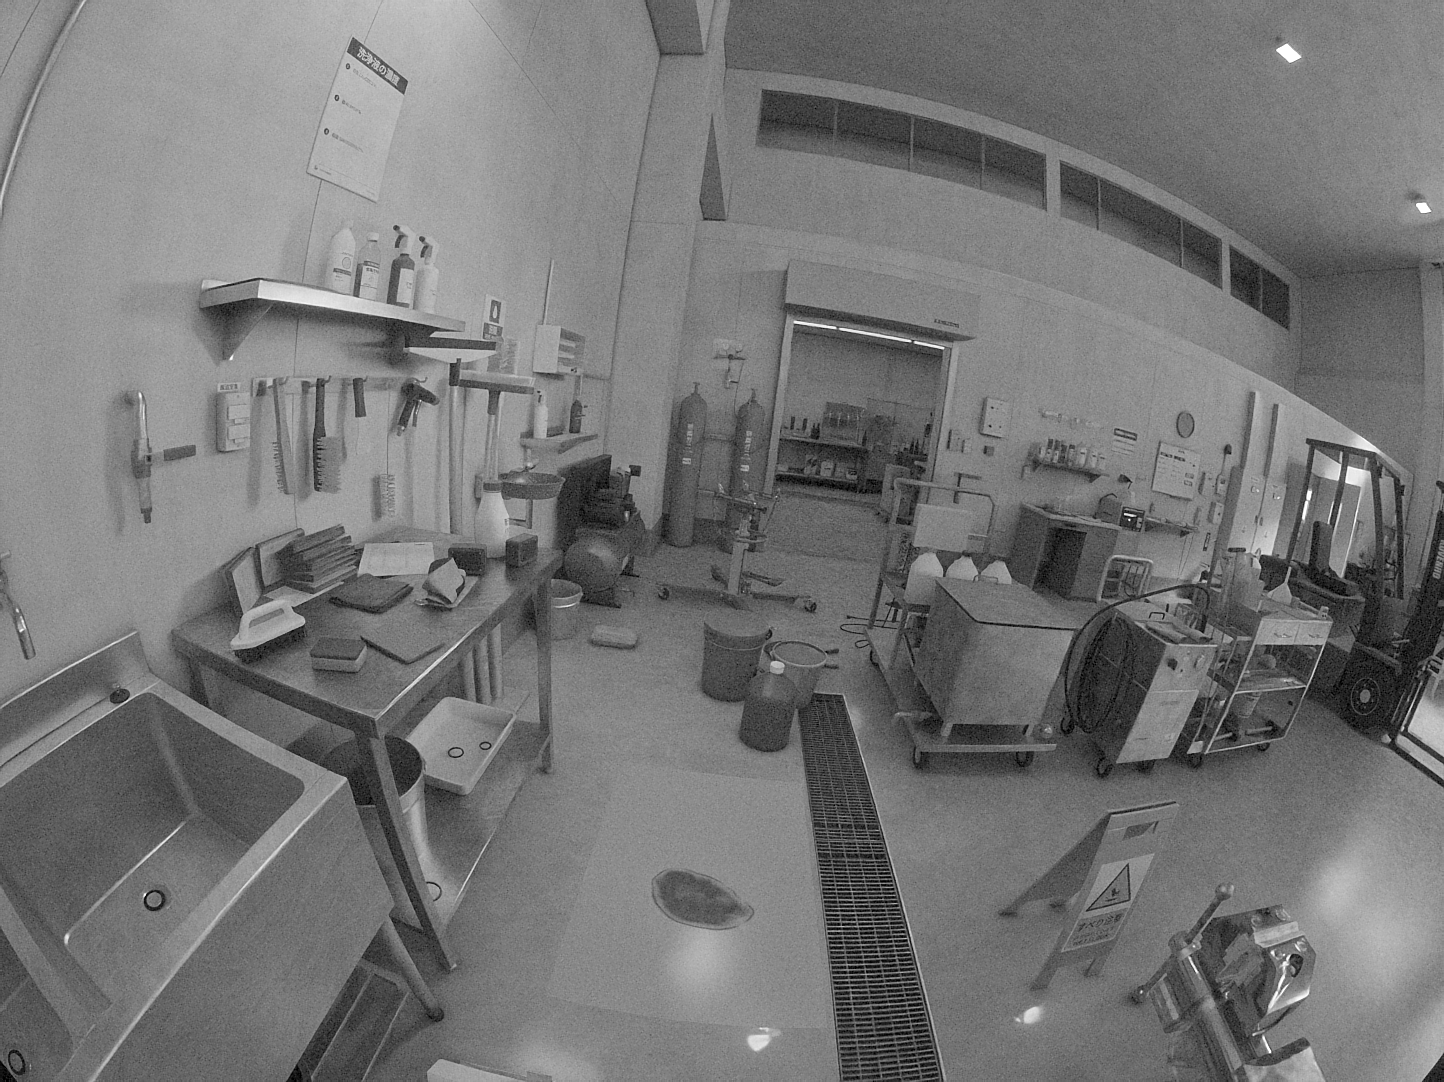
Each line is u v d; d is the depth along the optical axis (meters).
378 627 0.908
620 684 2.437
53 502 0.380
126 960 0.234
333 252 0.907
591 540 3.084
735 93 7.451
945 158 9.171
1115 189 8.007
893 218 7.887
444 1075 0.489
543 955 1.007
